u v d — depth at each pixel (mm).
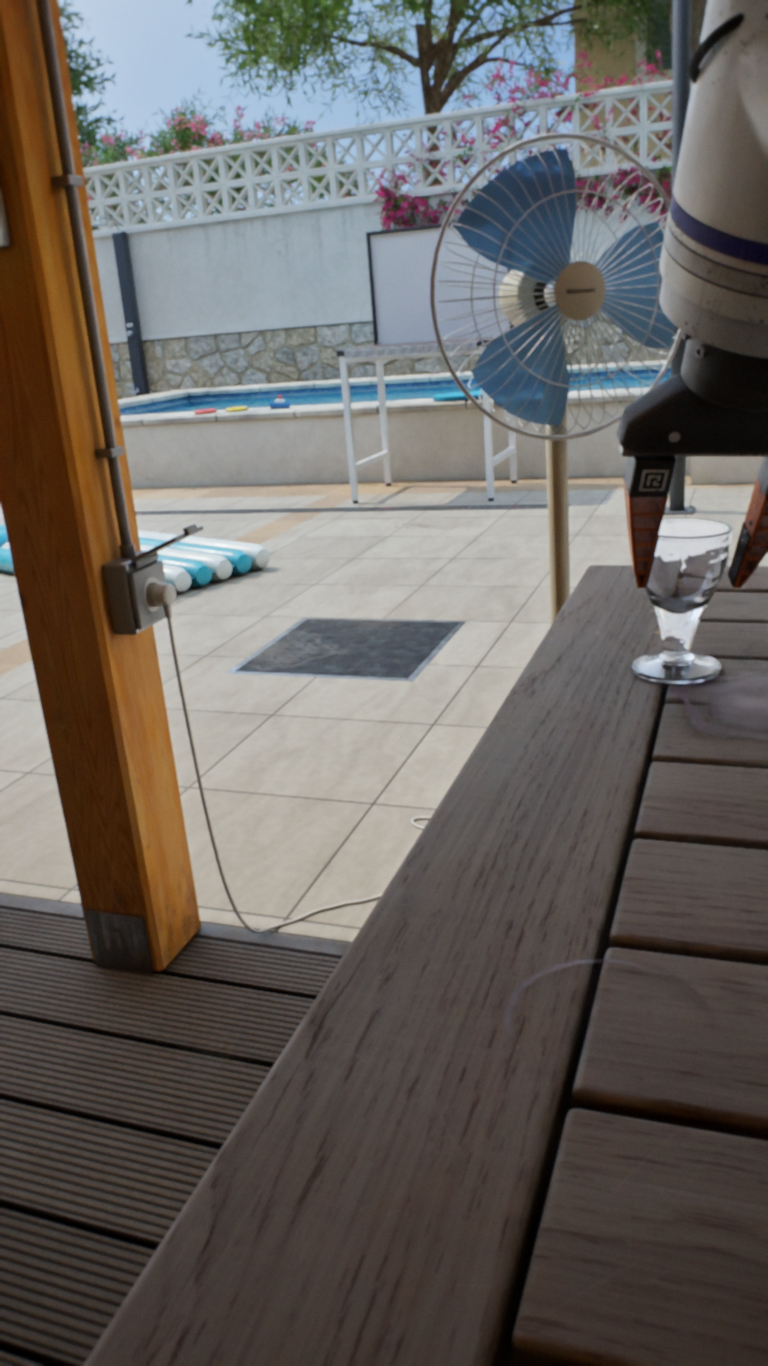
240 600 3903
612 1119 286
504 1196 263
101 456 1407
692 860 415
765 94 364
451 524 5010
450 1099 297
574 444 6059
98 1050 1472
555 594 1622
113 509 1457
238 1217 263
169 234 10615
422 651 3128
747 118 379
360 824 2080
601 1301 232
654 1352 220
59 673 1493
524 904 393
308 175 9979
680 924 373
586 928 375
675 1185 262
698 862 413
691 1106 288
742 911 378
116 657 1480
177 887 1668
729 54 374
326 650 3212
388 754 2406
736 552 579
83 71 11739
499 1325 231
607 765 506
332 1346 226
